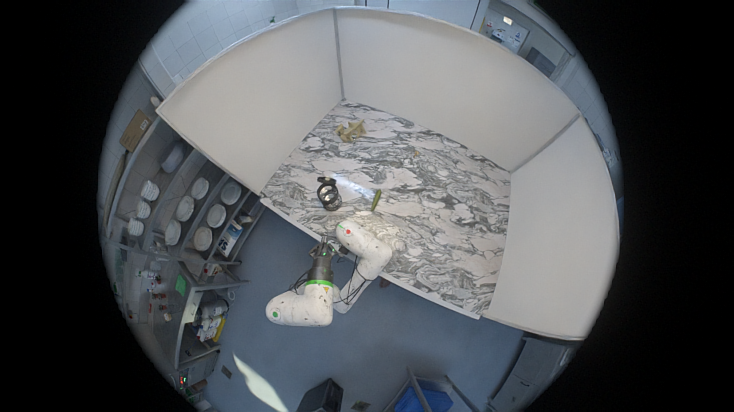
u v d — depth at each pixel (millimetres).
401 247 917
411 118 1296
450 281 830
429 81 925
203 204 970
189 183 1048
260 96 703
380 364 1244
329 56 967
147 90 331
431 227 961
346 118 1336
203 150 541
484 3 405
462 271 849
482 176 1108
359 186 1073
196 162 1051
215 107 510
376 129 1279
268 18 808
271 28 475
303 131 1202
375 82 1144
